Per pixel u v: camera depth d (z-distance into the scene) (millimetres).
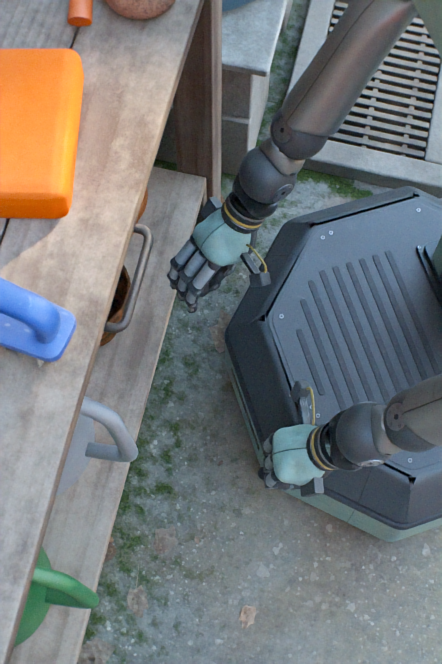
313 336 1547
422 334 1549
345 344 1544
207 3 1257
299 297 1571
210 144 1569
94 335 920
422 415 1121
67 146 937
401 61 1980
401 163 1897
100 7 1049
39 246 951
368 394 1515
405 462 1481
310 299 1570
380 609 1657
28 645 1399
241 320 1605
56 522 1461
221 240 1405
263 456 1599
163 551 1686
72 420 894
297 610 1656
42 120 941
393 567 1681
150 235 1040
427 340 1546
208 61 1371
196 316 1836
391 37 1168
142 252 1033
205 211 1456
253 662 1626
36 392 901
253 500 1720
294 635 1642
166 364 1804
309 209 1913
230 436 1759
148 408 1775
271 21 1578
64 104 949
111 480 1484
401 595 1665
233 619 1650
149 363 1547
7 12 1047
